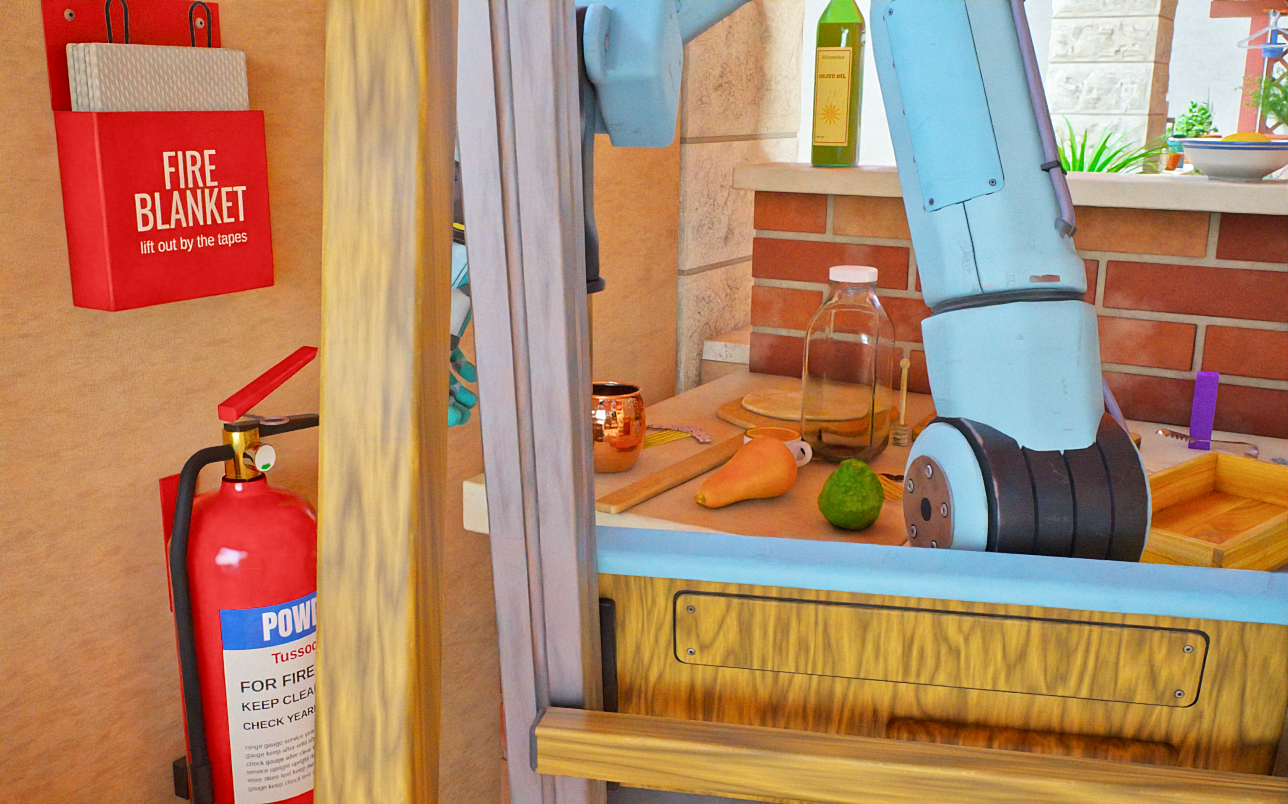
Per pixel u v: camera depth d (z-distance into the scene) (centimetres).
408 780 43.7
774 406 170.5
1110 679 69.7
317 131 134.7
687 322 210.9
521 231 59.3
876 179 177.3
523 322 61.7
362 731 43.7
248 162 119.9
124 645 122.2
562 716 68.9
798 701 74.6
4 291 106.6
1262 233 158.8
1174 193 157.9
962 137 78.5
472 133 57.7
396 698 43.3
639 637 74.8
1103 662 69.3
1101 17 559.7
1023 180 78.1
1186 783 62.5
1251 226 159.2
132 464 120.1
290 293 134.6
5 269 106.4
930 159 79.7
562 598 67.5
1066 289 78.1
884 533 126.5
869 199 184.2
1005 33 79.5
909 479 81.8
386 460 42.7
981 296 77.8
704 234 212.1
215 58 115.9
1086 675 69.9
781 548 72.5
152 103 110.8
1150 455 154.8
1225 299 162.6
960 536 76.0
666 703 76.5
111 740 122.4
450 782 172.1
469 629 171.1
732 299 223.6
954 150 78.8
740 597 72.3
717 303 217.0
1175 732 70.7
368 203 42.1
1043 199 78.1
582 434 66.3
